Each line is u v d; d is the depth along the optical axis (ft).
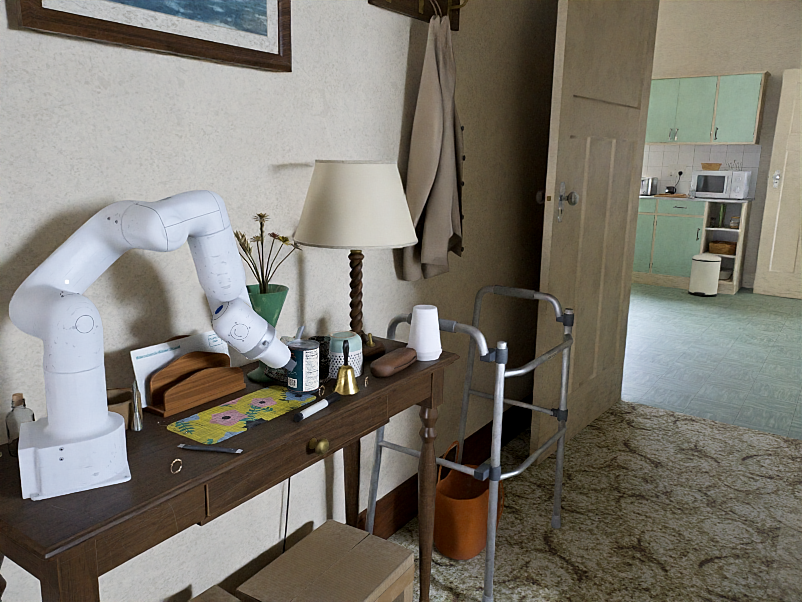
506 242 8.868
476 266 8.237
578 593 6.386
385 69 6.176
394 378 4.780
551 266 8.386
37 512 2.965
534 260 9.749
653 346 14.813
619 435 10.014
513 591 6.390
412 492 7.527
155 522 3.244
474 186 7.915
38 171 3.710
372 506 6.585
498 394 5.700
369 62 5.969
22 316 3.172
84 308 3.096
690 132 21.299
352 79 5.805
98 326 3.167
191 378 4.141
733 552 7.123
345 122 5.803
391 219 4.833
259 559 5.640
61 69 3.743
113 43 3.971
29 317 3.132
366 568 5.321
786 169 19.828
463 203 7.748
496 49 7.909
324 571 5.280
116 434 3.254
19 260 3.689
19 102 3.586
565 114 8.070
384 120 6.267
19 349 3.754
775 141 19.859
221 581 5.305
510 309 9.270
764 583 6.627
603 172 9.441
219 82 4.636
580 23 8.128
